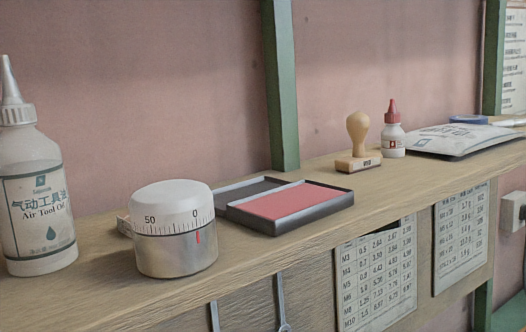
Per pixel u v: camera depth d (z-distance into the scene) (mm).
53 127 449
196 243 316
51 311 285
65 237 345
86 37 457
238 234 391
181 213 306
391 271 746
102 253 369
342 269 666
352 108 723
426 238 812
